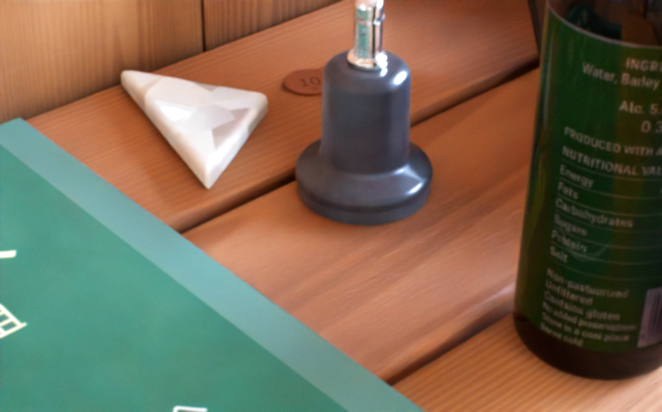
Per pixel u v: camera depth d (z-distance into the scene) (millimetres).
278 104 568
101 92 577
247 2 629
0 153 500
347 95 471
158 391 386
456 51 612
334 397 385
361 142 480
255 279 461
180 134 524
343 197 485
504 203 503
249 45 616
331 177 490
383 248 478
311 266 468
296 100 571
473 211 499
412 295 454
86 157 529
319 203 491
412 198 490
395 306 449
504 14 648
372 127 476
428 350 435
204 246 478
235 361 398
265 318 417
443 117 559
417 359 433
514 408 405
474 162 529
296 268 467
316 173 494
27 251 446
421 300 452
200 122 531
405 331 437
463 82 586
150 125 552
